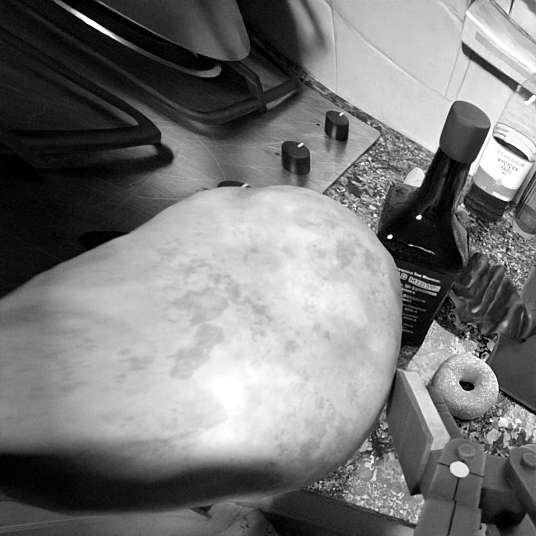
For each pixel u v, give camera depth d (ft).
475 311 1.675
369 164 1.912
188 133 1.481
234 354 0.258
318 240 0.333
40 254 1.107
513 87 1.884
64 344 0.247
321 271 0.319
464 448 0.307
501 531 0.326
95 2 1.583
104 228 1.186
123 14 1.437
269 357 0.269
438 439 0.320
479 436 1.404
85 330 0.249
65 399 0.243
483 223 2.113
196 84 1.623
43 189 1.195
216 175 1.435
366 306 0.342
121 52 1.543
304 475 0.301
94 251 0.288
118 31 1.571
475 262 1.716
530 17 1.849
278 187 0.377
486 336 1.682
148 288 0.261
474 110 0.842
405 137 2.187
